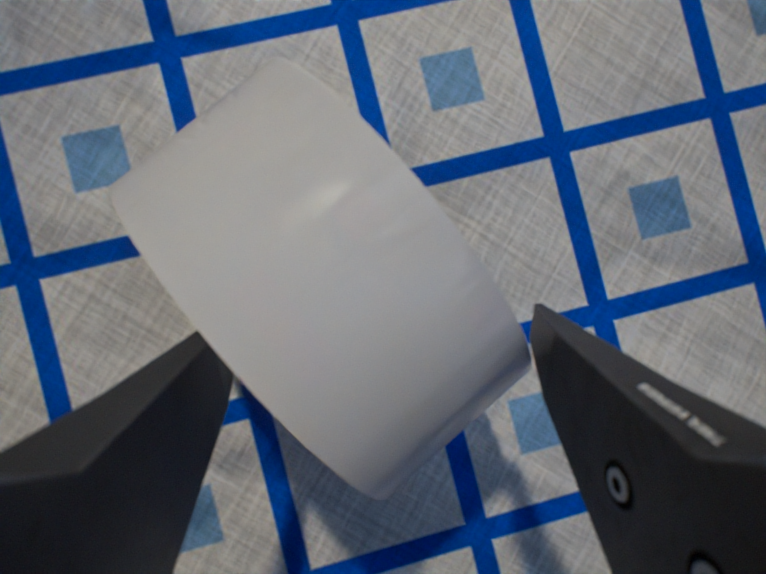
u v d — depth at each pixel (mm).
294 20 206
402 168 100
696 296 215
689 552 75
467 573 205
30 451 77
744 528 65
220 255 99
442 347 106
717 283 216
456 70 211
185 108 202
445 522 205
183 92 203
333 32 207
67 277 197
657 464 80
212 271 98
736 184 218
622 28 216
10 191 197
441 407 114
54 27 200
